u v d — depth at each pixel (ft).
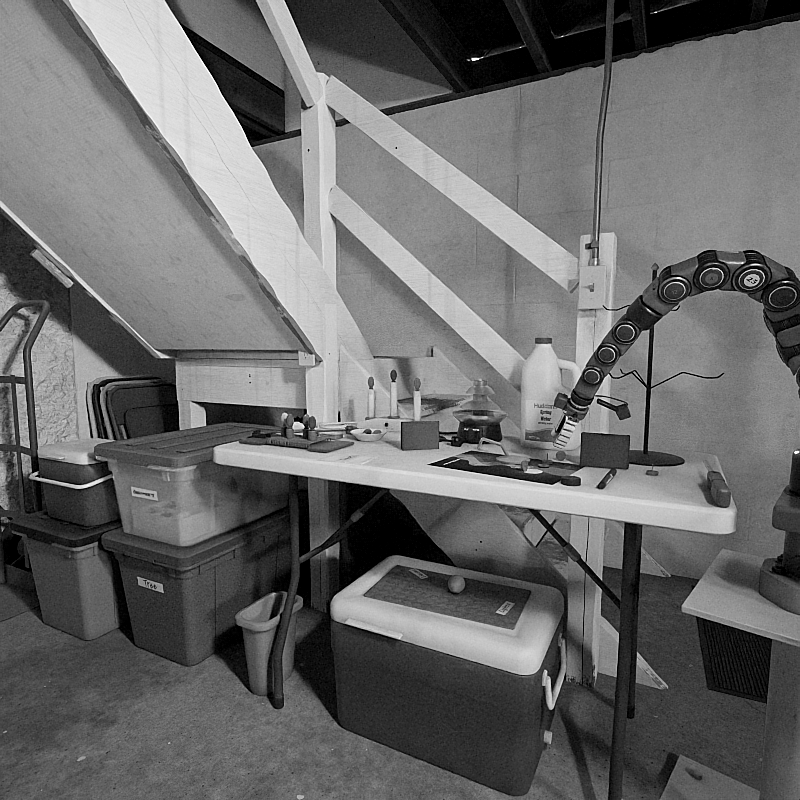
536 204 8.108
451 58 7.949
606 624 5.337
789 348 2.857
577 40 7.982
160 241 5.349
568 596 5.154
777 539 7.066
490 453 4.382
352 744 4.403
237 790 3.945
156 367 9.774
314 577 6.625
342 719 4.554
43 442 8.099
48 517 6.220
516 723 3.782
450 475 3.639
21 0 3.638
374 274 9.543
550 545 7.159
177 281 5.839
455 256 8.793
